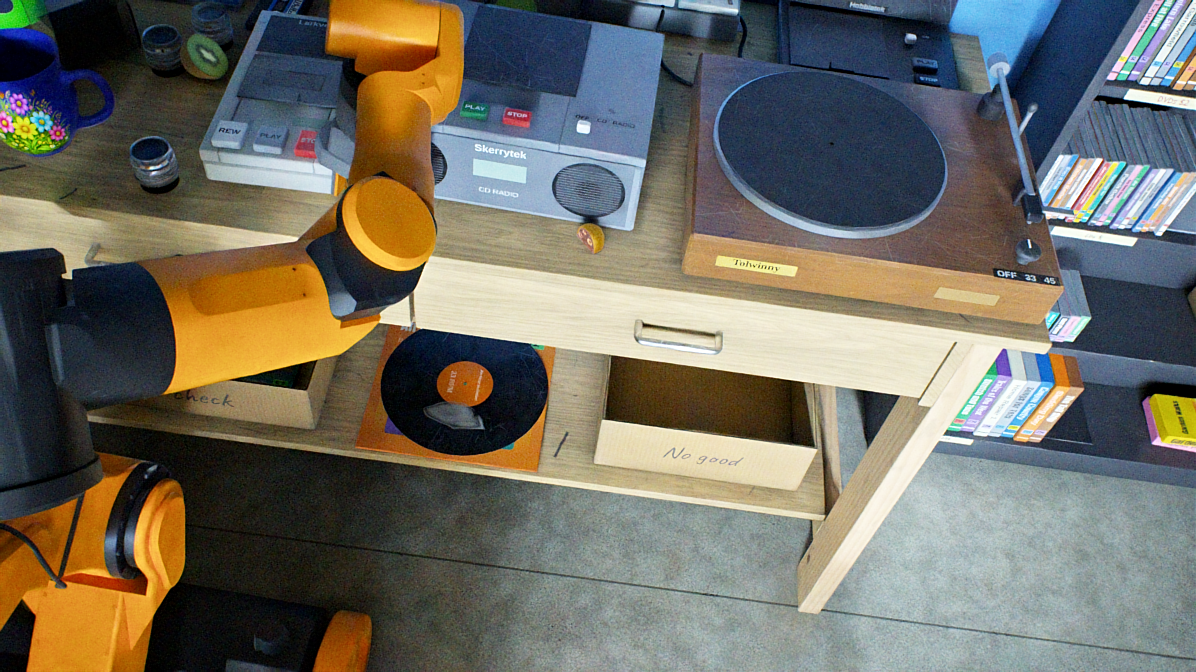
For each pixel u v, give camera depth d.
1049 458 2.087
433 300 1.253
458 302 1.252
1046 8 1.495
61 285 0.608
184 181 1.175
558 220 1.203
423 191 0.841
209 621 1.535
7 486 0.573
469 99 1.136
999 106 1.273
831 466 1.843
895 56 1.431
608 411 1.833
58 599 1.252
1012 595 1.925
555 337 1.289
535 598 1.816
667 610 1.830
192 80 1.283
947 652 1.840
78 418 0.609
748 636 1.817
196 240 1.206
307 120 1.184
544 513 1.922
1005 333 1.170
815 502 1.770
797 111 1.234
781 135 1.202
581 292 1.216
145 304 0.631
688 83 1.382
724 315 1.225
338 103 1.006
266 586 1.775
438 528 1.879
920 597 1.901
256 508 1.864
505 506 1.922
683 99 1.368
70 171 1.165
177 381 0.660
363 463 1.945
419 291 1.242
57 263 0.598
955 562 1.955
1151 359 1.794
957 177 1.215
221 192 1.171
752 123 1.210
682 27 1.447
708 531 1.937
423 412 1.788
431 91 0.890
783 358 1.280
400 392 1.808
